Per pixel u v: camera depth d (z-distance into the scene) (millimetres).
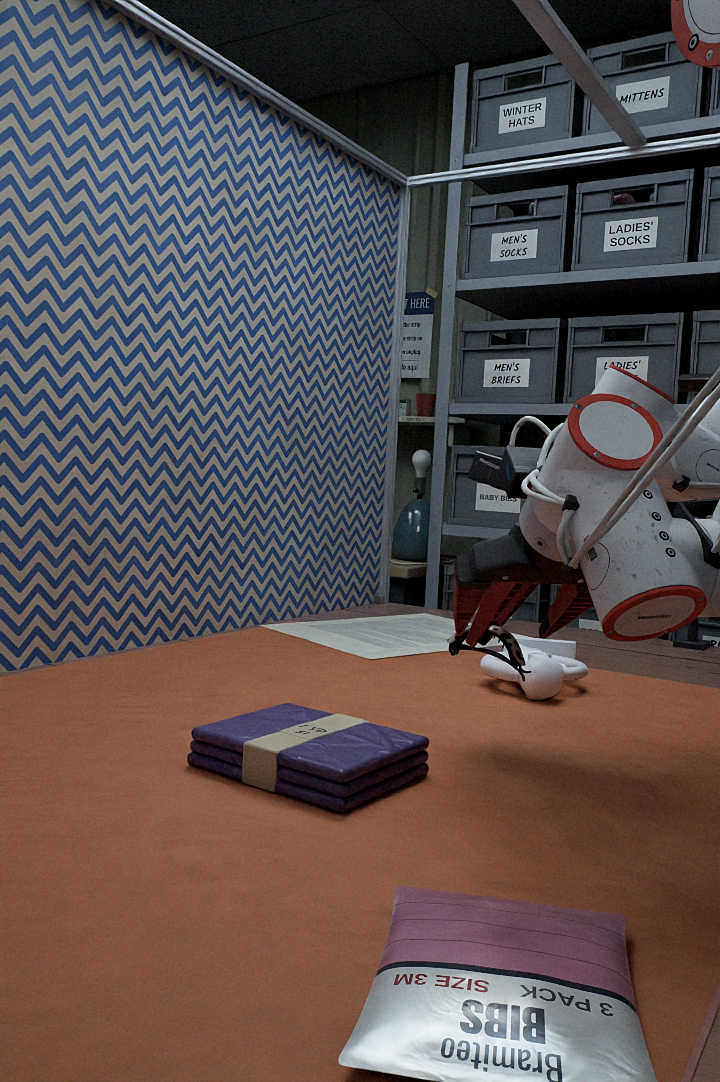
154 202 1435
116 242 1375
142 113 1399
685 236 2051
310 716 964
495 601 981
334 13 2581
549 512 772
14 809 772
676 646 1753
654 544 667
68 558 1345
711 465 934
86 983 521
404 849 732
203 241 1539
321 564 1933
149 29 1392
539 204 2240
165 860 688
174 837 732
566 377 2219
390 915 621
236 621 1700
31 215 1242
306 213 1784
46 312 1276
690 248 2099
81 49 1291
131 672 1298
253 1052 467
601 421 724
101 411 1377
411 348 2988
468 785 893
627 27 2573
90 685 1211
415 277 3004
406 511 2692
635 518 680
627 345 2137
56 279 1286
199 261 1534
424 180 2053
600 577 678
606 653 1646
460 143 2331
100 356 1366
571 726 1132
